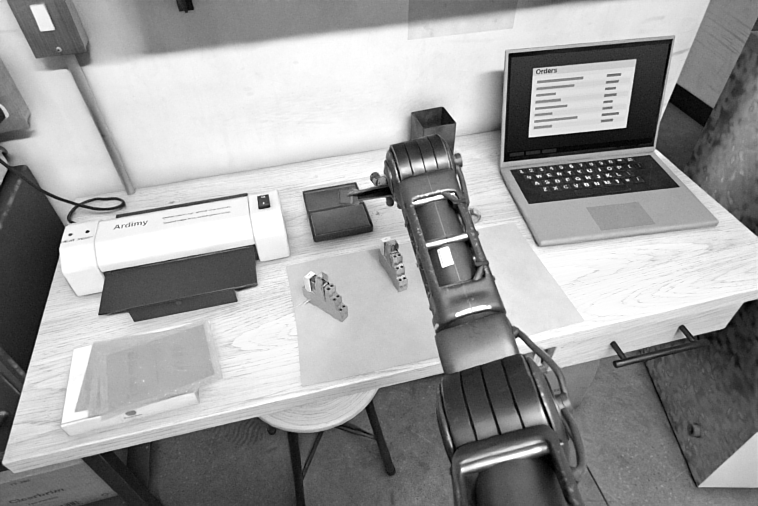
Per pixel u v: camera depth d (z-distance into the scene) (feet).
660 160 3.395
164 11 2.749
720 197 3.914
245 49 2.986
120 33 2.770
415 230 1.568
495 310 1.436
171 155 3.332
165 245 2.696
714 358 3.997
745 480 4.114
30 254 2.924
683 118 8.366
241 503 4.269
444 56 3.318
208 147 3.356
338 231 2.985
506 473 1.023
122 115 3.077
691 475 4.329
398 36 3.153
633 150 3.447
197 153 3.367
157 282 2.629
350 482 4.367
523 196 3.167
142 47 2.845
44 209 3.198
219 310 2.653
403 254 2.905
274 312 2.634
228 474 4.444
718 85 7.776
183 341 2.386
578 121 3.309
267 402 2.274
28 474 3.471
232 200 2.875
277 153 3.511
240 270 2.674
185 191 3.384
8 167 2.672
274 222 2.775
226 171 3.512
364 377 2.347
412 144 1.689
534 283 2.722
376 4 2.990
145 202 3.313
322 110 3.371
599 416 4.730
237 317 2.617
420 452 4.536
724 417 3.881
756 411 3.541
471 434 1.176
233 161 3.472
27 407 2.285
